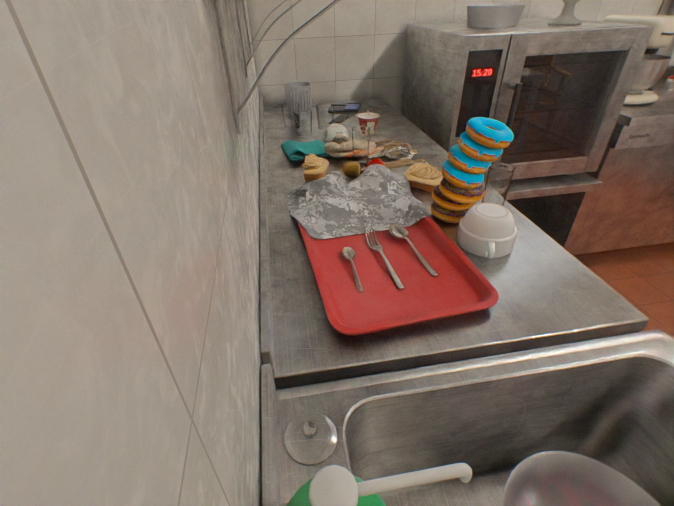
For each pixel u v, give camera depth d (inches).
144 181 6.15
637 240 80.09
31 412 3.03
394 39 72.08
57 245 3.63
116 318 4.65
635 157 67.69
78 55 4.46
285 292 27.81
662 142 65.79
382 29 70.77
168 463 5.77
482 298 26.14
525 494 24.43
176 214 7.76
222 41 19.17
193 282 8.47
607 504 23.55
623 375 23.17
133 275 5.30
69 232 3.85
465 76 52.84
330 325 24.90
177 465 6.15
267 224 33.64
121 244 5.03
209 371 8.99
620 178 69.85
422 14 70.43
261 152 46.22
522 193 64.58
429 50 61.48
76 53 4.42
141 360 5.23
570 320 24.59
